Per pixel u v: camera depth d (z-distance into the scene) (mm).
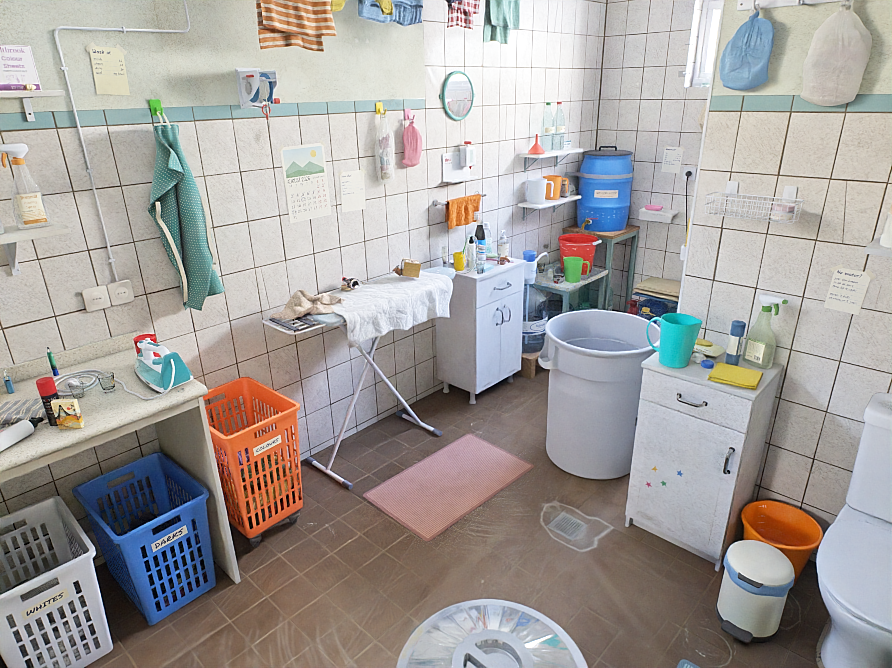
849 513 2029
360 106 2787
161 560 2083
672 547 2450
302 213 2701
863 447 1947
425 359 3600
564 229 4317
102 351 2199
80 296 2115
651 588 2253
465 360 3497
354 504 2747
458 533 2553
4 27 1777
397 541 2517
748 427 2063
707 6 3732
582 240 4174
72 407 1702
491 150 3558
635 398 2717
